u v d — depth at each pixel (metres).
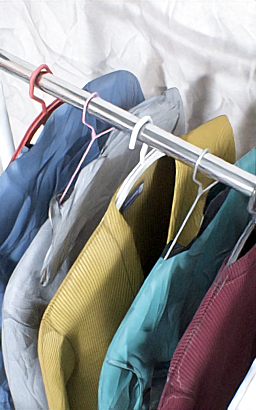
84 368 1.276
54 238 1.120
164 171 1.265
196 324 1.047
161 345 1.202
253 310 1.236
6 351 1.234
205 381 1.161
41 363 1.183
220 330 1.080
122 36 1.530
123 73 1.349
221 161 1.029
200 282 1.240
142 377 1.181
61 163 1.274
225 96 1.433
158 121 1.262
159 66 1.495
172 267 1.103
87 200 1.165
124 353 1.096
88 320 1.179
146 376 1.190
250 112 1.451
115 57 1.579
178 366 1.043
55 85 1.117
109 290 1.189
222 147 1.309
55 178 1.282
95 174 1.166
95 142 1.336
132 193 1.197
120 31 1.521
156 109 1.237
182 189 1.245
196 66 1.403
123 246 1.160
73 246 1.208
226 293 1.060
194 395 1.130
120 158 1.201
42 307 1.222
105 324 1.236
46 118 1.199
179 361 1.042
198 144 1.235
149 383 1.223
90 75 1.633
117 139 1.194
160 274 1.092
